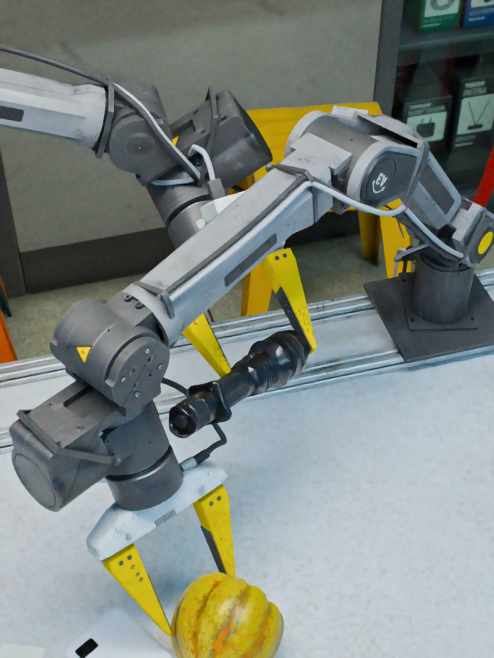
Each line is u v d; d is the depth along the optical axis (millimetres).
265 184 863
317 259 2467
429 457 1116
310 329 955
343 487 1087
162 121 911
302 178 848
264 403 1172
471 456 1117
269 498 1076
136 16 1999
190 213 955
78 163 2180
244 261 830
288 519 1057
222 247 799
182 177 966
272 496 1078
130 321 777
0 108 877
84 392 816
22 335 2280
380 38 2185
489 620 975
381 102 2293
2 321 1912
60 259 2332
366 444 1129
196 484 884
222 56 2108
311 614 979
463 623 972
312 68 2186
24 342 2265
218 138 946
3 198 2185
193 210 955
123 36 2019
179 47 2068
